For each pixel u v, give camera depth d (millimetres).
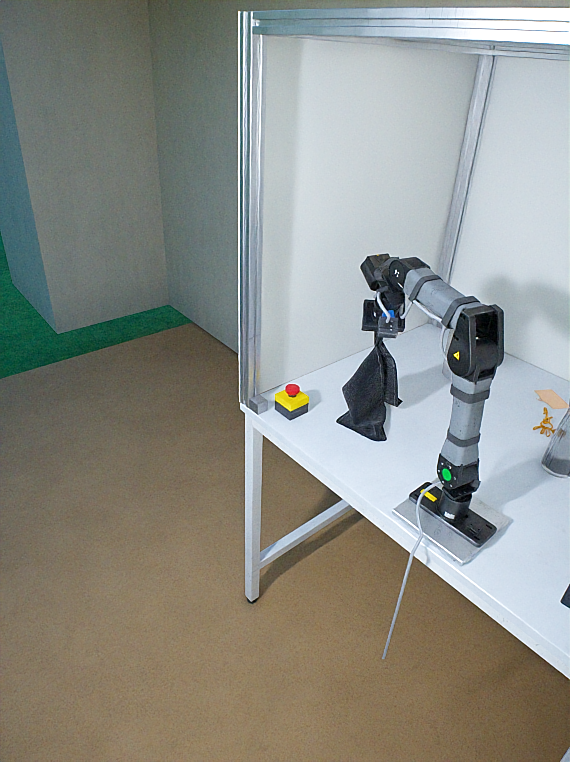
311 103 1211
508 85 1527
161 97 3317
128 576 2047
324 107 1240
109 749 1524
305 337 1567
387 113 1384
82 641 1809
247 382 1434
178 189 3509
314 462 1309
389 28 775
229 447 2740
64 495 2395
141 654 1782
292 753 1542
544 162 1523
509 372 1713
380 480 1254
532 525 1149
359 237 1529
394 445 1368
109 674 1717
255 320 1352
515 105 1531
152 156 3563
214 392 3164
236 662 1776
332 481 1275
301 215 1345
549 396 1597
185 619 1904
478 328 988
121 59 3160
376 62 1282
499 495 1226
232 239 3189
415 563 2163
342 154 1344
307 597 2006
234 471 2588
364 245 1560
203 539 2222
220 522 2307
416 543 1066
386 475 1270
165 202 3708
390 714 1650
